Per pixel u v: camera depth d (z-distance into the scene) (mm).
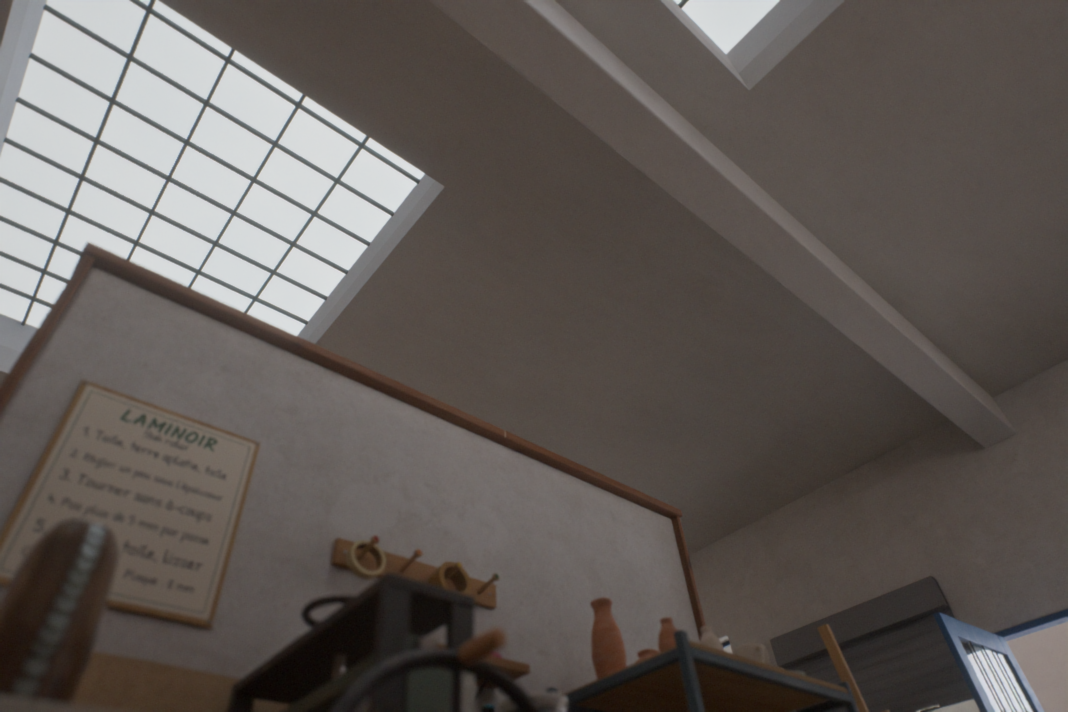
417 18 3036
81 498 1388
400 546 1859
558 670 1978
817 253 3788
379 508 1886
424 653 901
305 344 2007
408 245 3950
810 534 6114
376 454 1991
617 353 4737
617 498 2685
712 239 4050
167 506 1494
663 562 2642
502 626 1934
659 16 3091
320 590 1630
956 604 4982
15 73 3390
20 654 830
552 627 2059
